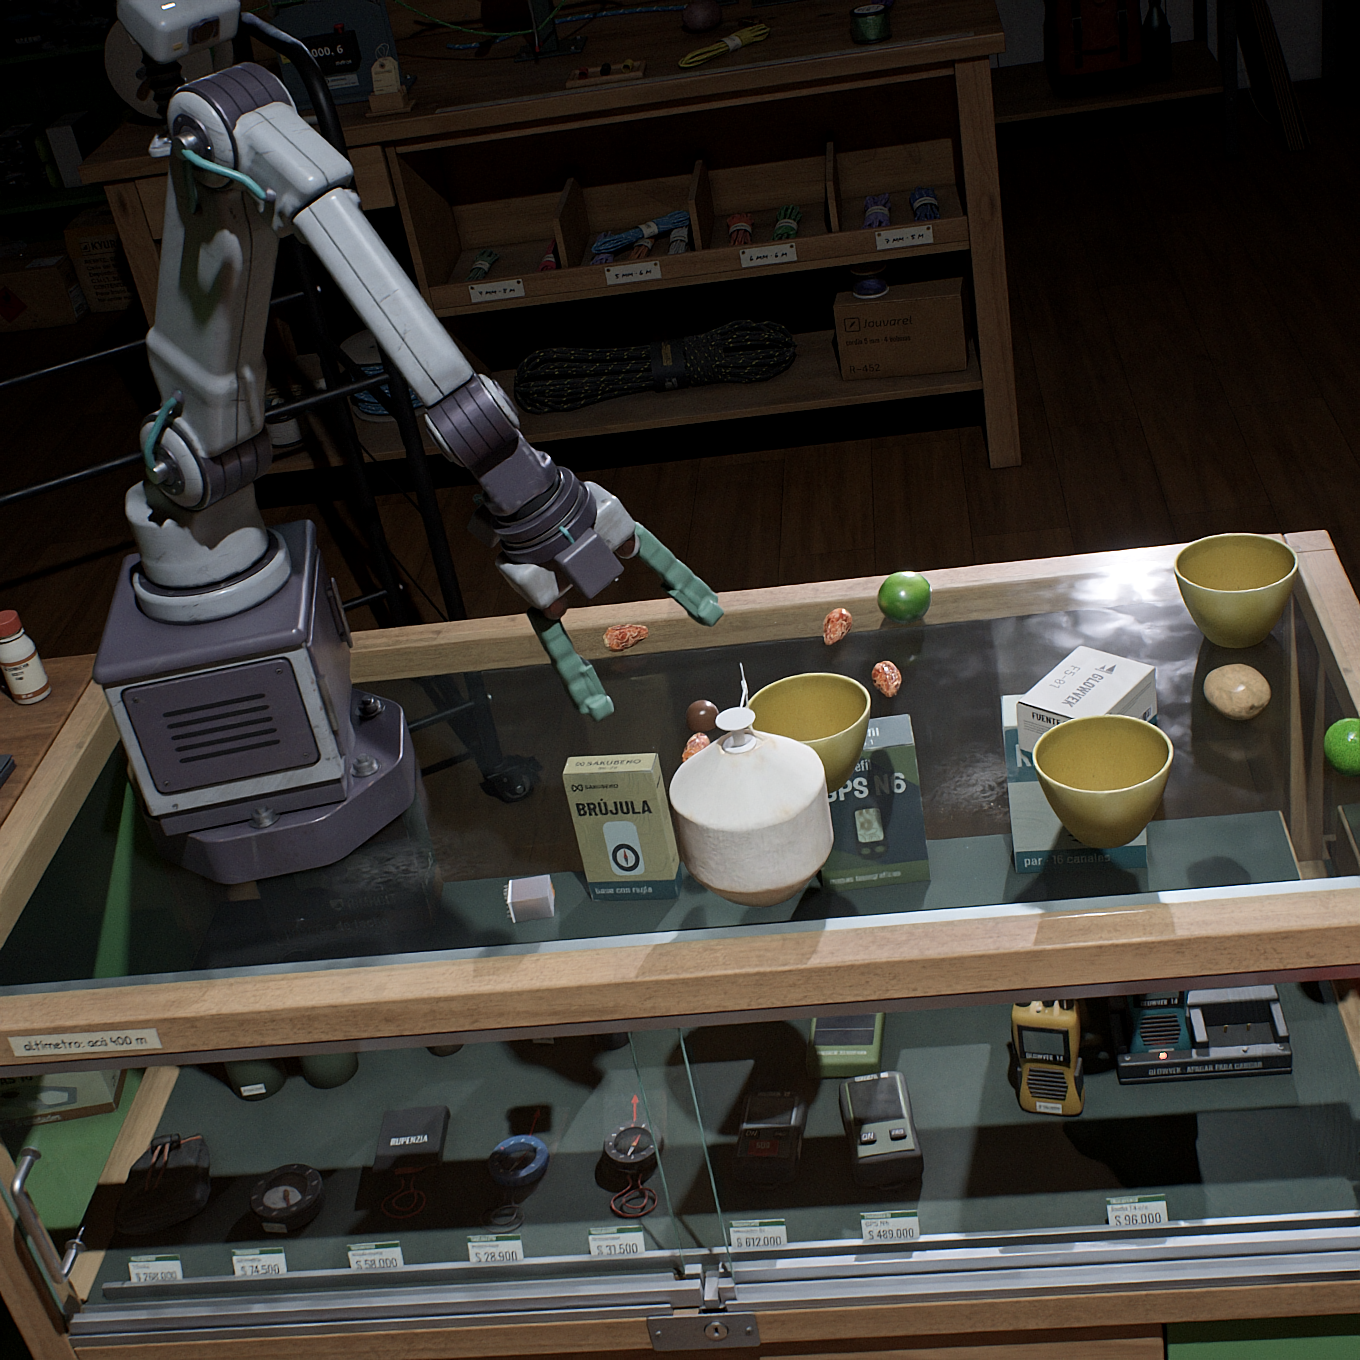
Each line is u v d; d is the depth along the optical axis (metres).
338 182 1.196
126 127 3.982
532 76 3.798
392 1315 1.618
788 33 3.762
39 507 4.648
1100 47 5.322
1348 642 1.615
